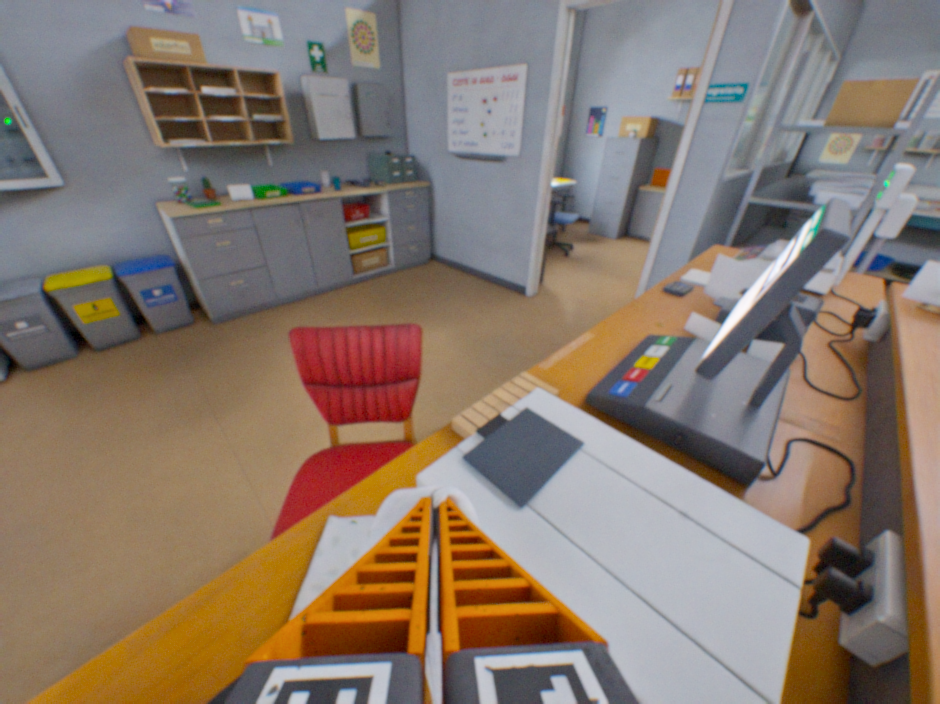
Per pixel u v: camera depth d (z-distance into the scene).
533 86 2.628
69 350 2.395
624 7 4.596
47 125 2.129
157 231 2.700
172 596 1.215
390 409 1.215
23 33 1.937
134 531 1.407
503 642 0.068
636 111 4.949
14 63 1.957
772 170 3.243
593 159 5.619
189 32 2.392
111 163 2.386
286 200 2.796
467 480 0.330
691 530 0.290
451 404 2.087
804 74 2.698
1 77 1.869
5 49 1.918
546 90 2.570
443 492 0.150
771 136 2.061
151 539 1.381
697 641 0.227
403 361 1.138
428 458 0.610
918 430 0.466
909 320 0.747
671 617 0.238
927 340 0.674
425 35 3.152
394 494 0.186
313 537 0.490
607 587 0.254
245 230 2.697
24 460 1.689
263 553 0.470
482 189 3.349
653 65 4.613
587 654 0.057
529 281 3.341
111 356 2.459
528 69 2.606
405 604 0.077
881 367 0.768
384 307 3.176
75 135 2.224
